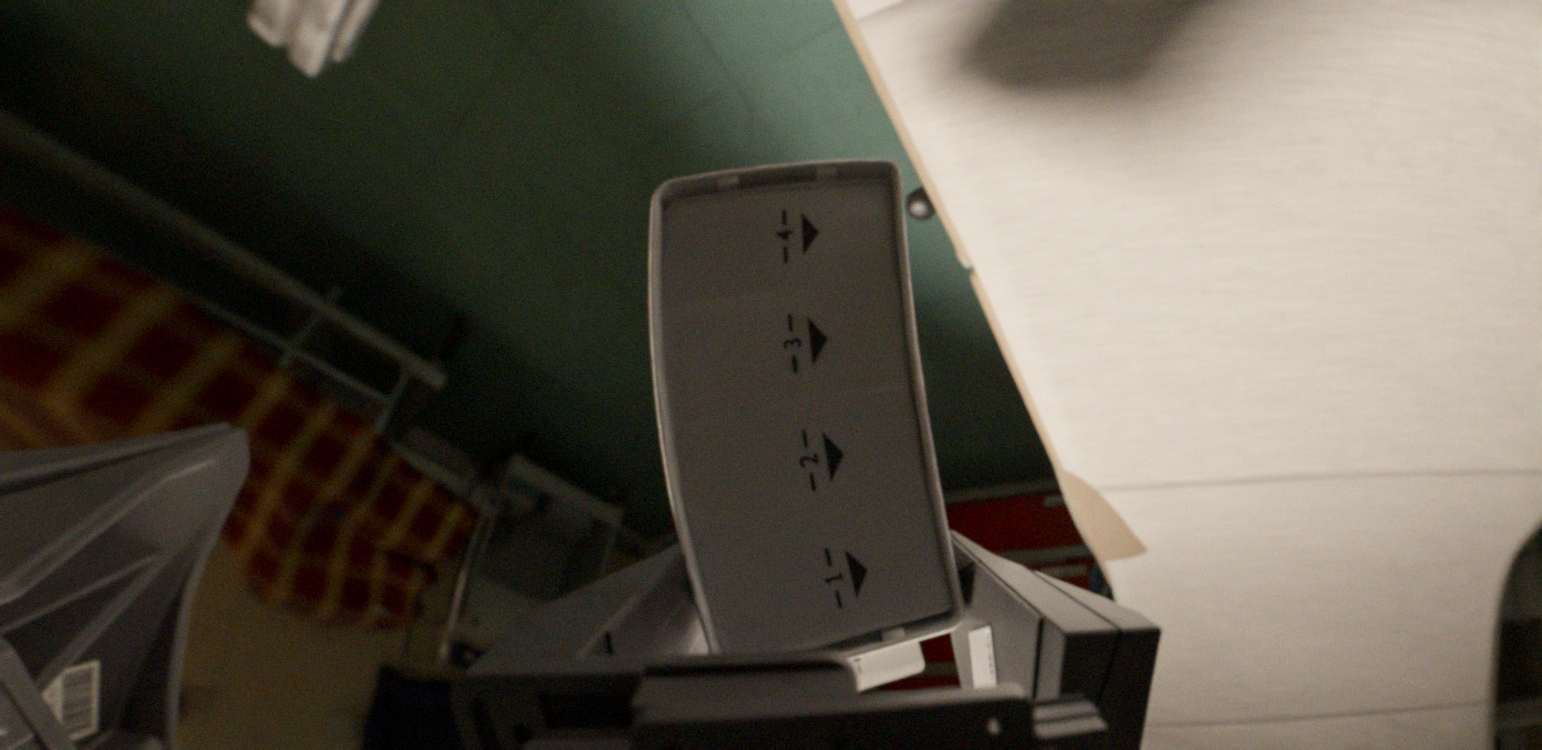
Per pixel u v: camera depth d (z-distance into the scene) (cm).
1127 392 43.5
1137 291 34.3
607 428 118.2
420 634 86.4
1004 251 30.6
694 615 9.6
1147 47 18.6
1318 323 36.5
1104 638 9.3
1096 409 45.4
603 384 100.4
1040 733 7.1
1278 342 38.4
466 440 99.2
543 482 115.9
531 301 66.5
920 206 29.9
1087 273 32.8
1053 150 24.1
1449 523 62.0
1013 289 33.7
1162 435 48.7
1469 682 77.0
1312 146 23.7
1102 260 31.8
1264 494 57.3
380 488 43.9
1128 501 58.8
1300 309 35.4
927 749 6.2
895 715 5.8
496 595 96.9
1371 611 76.0
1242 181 26.3
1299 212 28.1
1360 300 34.3
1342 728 79.8
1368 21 16.2
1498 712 130.6
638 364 97.9
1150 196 27.4
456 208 37.4
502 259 53.1
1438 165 23.6
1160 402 44.7
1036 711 7.6
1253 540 66.6
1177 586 75.8
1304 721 80.4
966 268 92.5
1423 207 26.7
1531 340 35.5
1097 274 32.9
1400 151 23.2
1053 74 19.7
